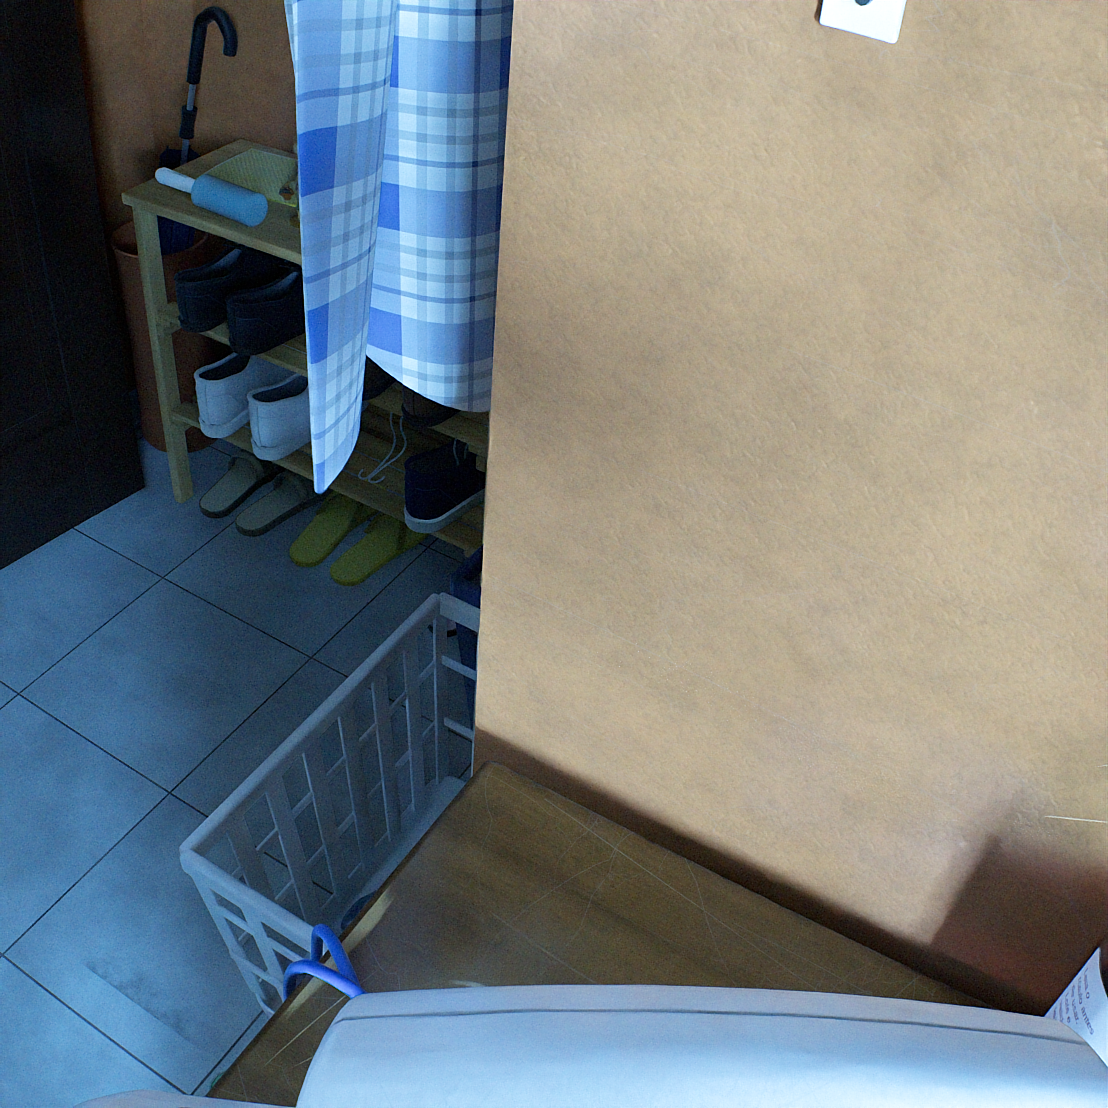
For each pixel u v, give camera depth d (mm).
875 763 490
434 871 540
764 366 413
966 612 425
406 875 537
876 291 375
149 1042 1324
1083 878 465
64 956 1397
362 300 591
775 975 511
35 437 1841
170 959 1411
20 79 1518
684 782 562
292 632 1863
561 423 477
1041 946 499
